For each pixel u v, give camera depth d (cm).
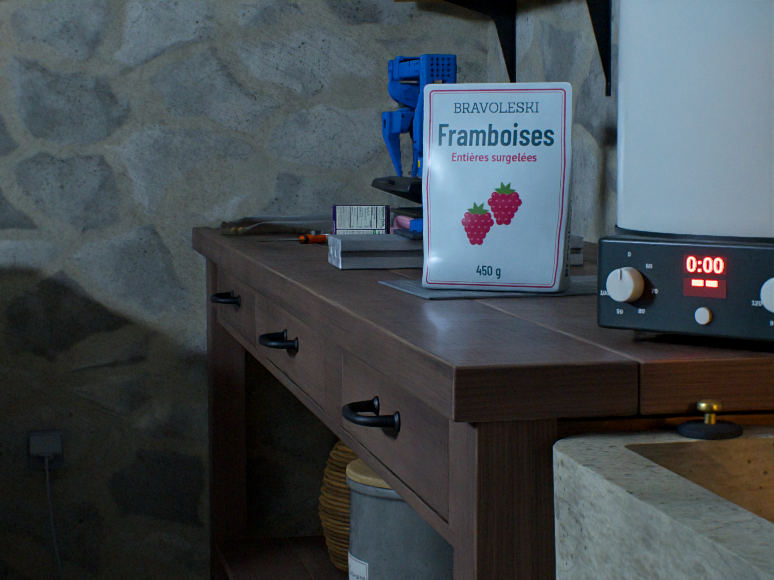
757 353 134.3
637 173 144.2
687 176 138.2
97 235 327.5
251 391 336.9
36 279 325.7
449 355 133.7
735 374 132.4
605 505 114.4
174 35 327.3
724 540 96.4
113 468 332.2
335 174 336.7
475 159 186.3
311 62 333.6
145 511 334.4
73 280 327.3
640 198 143.8
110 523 333.1
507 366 128.3
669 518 102.7
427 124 189.1
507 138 185.2
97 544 332.9
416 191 294.0
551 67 299.7
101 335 329.4
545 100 183.8
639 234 143.8
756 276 132.0
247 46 330.6
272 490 339.7
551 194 183.3
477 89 186.6
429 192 188.7
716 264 134.2
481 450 131.0
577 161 286.6
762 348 137.5
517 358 131.7
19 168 323.1
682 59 137.9
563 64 292.9
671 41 138.8
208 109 330.0
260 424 337.9
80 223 326.6
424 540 247.2
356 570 254.6
